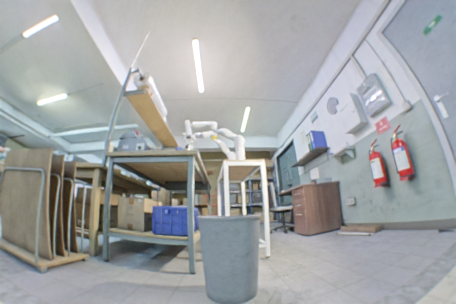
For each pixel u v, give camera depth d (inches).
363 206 64.72
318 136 100.50
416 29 27.29
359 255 33.32
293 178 164.60
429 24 22.06
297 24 68.78
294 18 65.49
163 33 72.05
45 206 22.73
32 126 109.90
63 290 14.83
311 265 36.02
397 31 35.10
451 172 23.78
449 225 22.32
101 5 46.87
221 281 23.17
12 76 57.85
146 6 54.85
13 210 20.94
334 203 82.36
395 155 42.96
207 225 26.93
